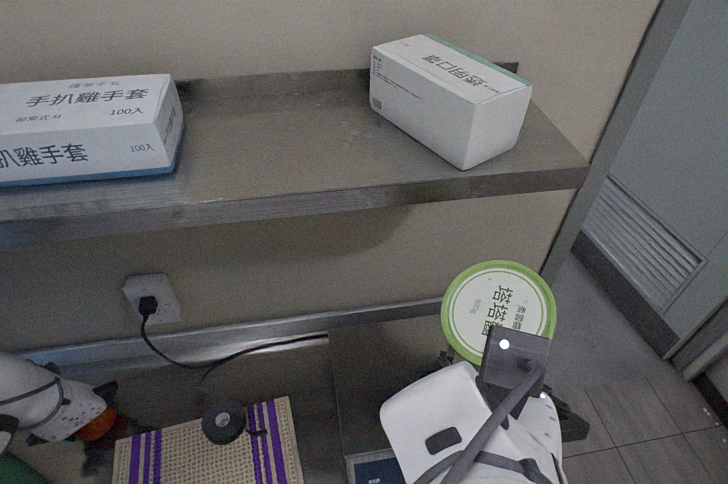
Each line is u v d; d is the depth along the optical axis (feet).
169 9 1.763
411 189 1.647
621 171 6.352
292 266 2.980
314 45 1.969
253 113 1.949
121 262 2.683
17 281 2.642
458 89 1.553
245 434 2.876
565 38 2.150
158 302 2.824
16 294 2.716
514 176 1.691
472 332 1.440
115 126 1.460
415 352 2.941
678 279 5.800
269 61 1.984
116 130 1.470
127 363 3.228
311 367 3.243
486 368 0.997
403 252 3.077
